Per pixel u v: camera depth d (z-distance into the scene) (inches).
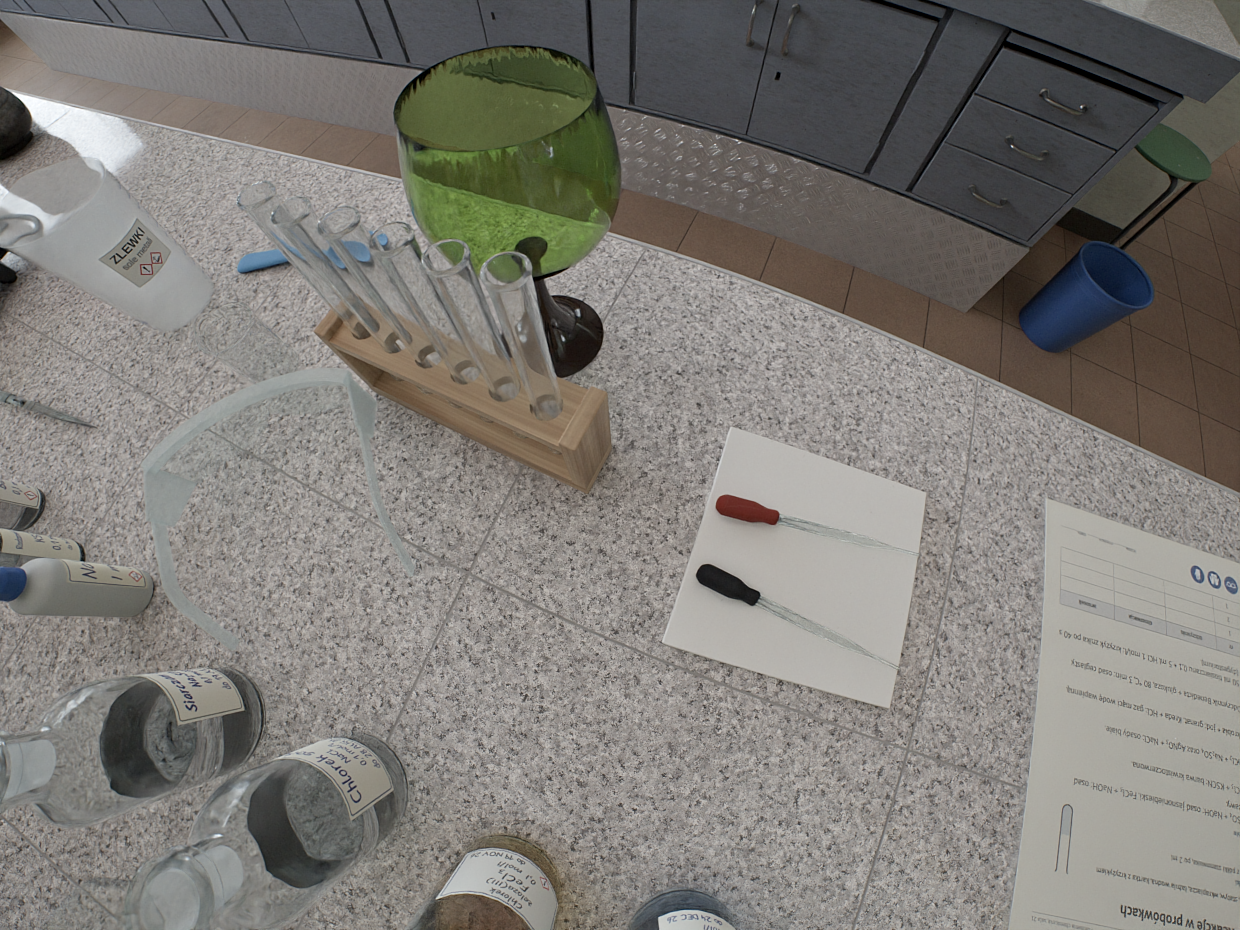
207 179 16.19
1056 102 31.87
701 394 12.79
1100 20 26.57
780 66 40.42
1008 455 12.39
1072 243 64.10
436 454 12.02
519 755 9.54
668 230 60.47
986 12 29.31
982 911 8.31
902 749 9.64
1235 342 58.40
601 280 14.12
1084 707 9.85
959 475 12.13
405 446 12.08
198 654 9.92
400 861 8.58
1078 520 11.66
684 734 9.80
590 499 11.70
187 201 15.72
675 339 13.39
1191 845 8.59
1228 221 69.63
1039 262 61.97
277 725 9.46
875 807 9.18
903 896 8.47
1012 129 36.26
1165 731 9.58
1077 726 9.69
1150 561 11.24
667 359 13.15
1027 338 56.45
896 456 12.29
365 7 48.57
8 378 12.65
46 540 9.74
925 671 10.28
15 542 8.94
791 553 11.08
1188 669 10.13
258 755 9.19
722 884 8.62
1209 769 9.21
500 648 10.38
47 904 7.67
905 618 10.52
